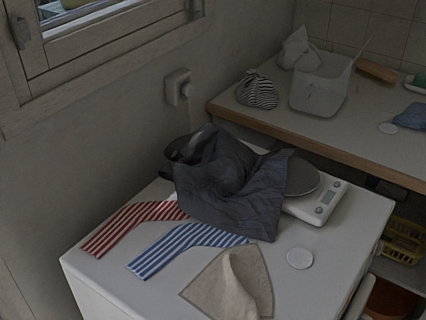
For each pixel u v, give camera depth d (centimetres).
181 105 123.8
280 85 143.3
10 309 101.6
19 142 81.5
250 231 92.1
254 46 148.0
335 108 125.9
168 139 124.6
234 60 140.0
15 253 90.7
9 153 80.5
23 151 83.1
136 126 110.1
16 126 78.3
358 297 101.8
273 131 123.9
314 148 118.3
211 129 108.5
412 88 139.4
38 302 102.5
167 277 84.5
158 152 122.7
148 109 111.6
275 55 162.6
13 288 93.5
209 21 117.9
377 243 97.4
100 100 95.8
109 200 111.8
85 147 97.3
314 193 99.4
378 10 145.7
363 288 103.8
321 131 121.4
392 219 147.3
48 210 94.6
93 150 99.9
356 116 127.8
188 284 83.0
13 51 73.4
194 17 108.1
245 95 131.9
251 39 144.4
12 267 91.4
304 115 128.3
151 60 103.7
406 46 146.7
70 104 87.5
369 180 167.4
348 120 126.0
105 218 113.1
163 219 96.7
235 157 104.4
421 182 103.9
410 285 132.0
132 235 93.3
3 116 75.2
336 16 156.0
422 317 132.7
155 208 99.3
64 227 101.0
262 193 97.0
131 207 99.7
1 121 75.2
